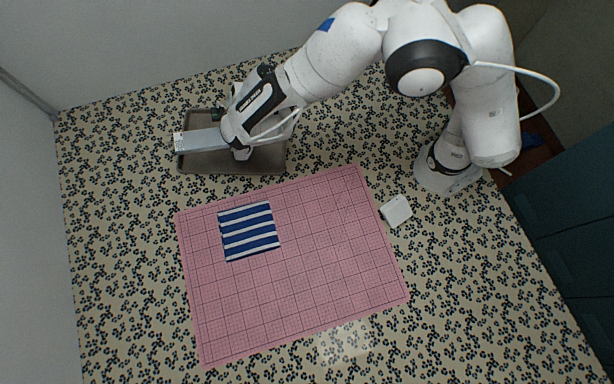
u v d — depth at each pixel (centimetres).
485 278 96.3
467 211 103.1
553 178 145.0
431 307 93.3
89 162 105.8
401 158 108.7
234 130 71.5
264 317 91.2
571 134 184.9
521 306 93.9
